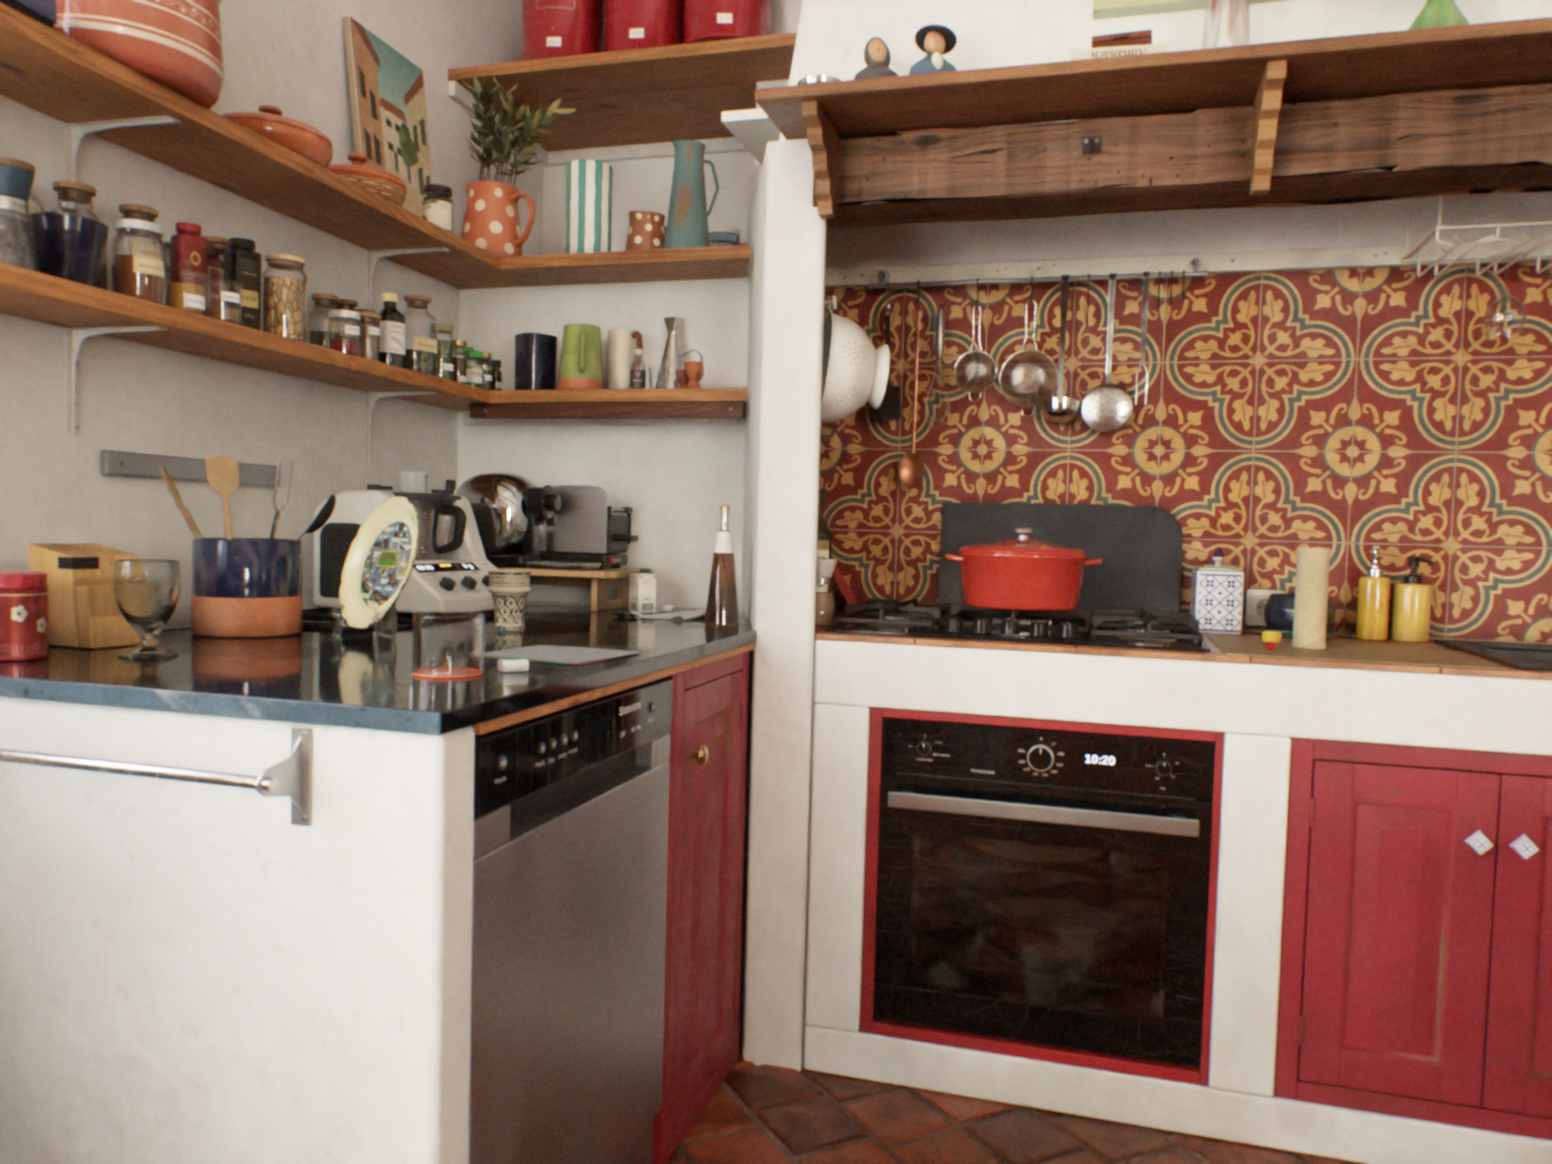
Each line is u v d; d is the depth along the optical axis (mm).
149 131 1785
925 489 2701
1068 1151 1947
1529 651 2237
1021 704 2062
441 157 2823
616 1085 1662
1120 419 2496
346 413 2484
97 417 1839
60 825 1319
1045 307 2605
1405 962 1904
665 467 2788
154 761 1276
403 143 2584
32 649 1469
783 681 2192
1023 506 2626
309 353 2055
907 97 1927
